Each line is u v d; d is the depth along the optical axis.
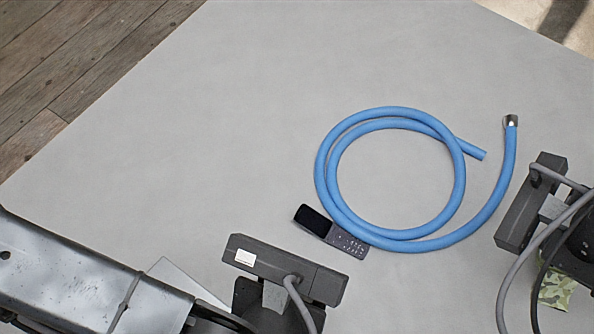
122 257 0.806
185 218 0.834
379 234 0.809
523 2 1.514
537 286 0.534
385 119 0.899
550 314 0.771
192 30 1.004
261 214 0.838
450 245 0.816
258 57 0.977
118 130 0.906
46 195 0.852
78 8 1.962
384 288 0.786
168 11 1.958
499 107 0.929
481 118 0.919
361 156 0.885
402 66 0.968
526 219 0.634
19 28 1.917
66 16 1.944
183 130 0.906
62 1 1.980
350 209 0.828
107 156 0.883
